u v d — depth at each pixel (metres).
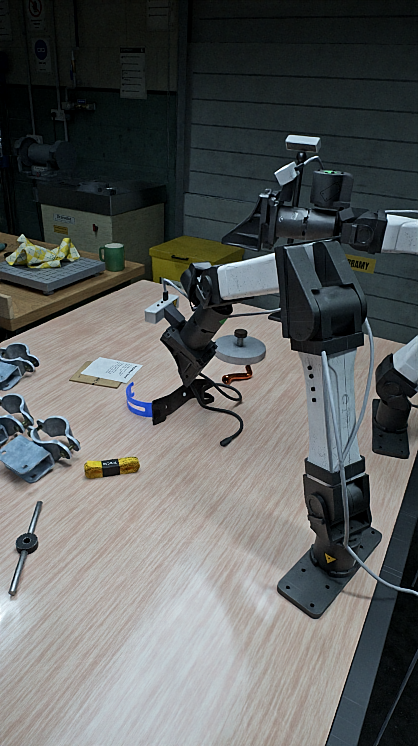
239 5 2.851
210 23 2.970
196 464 0.919
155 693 0.563
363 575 0.719
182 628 0.635
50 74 3.723
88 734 0.523
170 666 0.591
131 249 3.438
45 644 0.607
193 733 0.529
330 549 0.686
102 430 0.997
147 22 3.201
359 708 0.561
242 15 2.866
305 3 2.687
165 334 0.937
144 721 0.537
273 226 0.889
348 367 0.635
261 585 0.697
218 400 1.116
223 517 0.807
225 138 3.168
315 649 0.618
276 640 0.626
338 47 2.655
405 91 2.589
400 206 2.832
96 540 0.753
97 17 3.355
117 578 0.696
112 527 0.777
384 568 0.736
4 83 3.851
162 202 3.593
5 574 0.692
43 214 3.430
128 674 0.580
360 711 0.559
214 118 3.148
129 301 1.615
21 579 0.686
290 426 1.041
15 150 3.769
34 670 0.579
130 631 0.628
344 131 2.813
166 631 0.630
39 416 1.029
